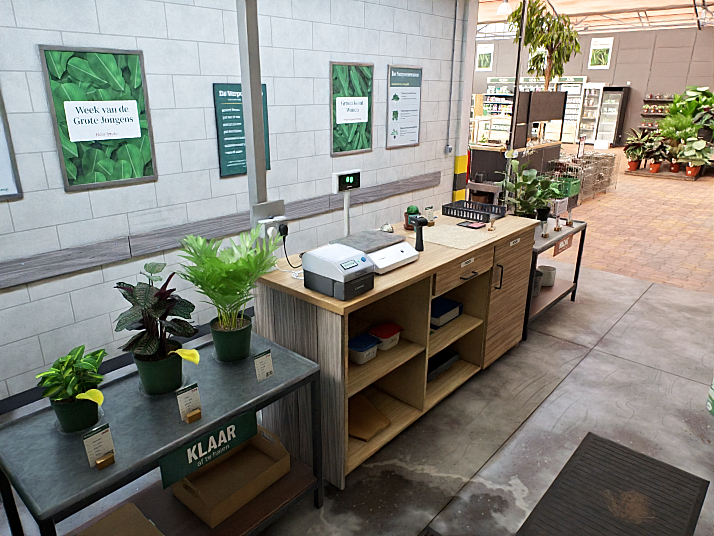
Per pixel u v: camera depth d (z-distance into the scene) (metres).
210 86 3.333
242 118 3.552
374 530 2.105
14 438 1.595
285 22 3.661
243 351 2.030
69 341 3.019
